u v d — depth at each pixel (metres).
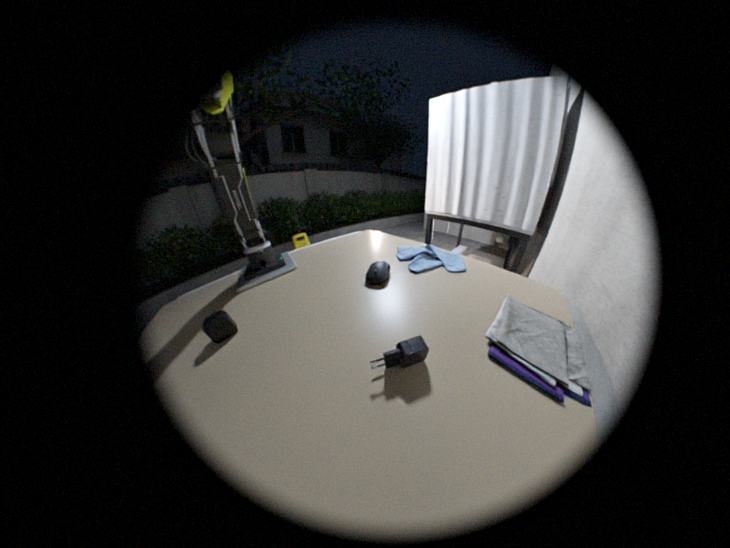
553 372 0.128
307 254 0.532
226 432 0.075
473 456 0.084
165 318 0.180
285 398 0.128
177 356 0.122
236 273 0.406
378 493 0.063
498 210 0.838
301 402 0.128
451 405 0.132
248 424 0.091
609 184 0.184
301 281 0.361
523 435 0.088
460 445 0.095
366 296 0.311
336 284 0.350
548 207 0.757
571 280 0.332
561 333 0.180
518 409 0.113
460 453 0.088
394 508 0.053
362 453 0.092
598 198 0.235
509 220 0.814
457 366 0.175
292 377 0.153
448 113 0.707
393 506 0.054
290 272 0.406
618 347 0.110
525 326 0.206
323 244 0.634
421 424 0.117
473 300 0.295
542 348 0.164
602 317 0.167
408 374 0.169
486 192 0.837
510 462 0.071
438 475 0.074
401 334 0.227
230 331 0.186
